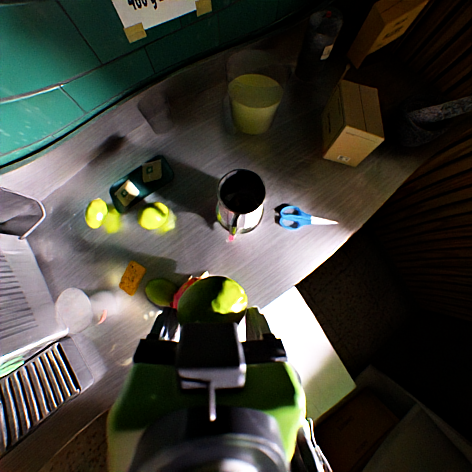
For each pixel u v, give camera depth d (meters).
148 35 0.328
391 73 0.567
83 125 0.382
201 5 0.337
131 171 0.458
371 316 1.265
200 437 0.056
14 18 0.262
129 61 0.344
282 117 0.505
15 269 0.350
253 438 0.059
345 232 0.449
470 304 0.882
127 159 0.472
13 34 0.268
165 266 0.426
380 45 0.514
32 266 0.382
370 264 1.337
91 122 0.383
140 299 0.411
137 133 0.488
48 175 0.407
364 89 0.371
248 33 0.438
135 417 0.067
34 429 0.322
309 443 0.266
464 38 0.505
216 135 0.488
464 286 0.848
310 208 0.457
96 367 0.375
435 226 0.802
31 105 0.316
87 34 0.290
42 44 0.279
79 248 0.427
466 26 0.505
